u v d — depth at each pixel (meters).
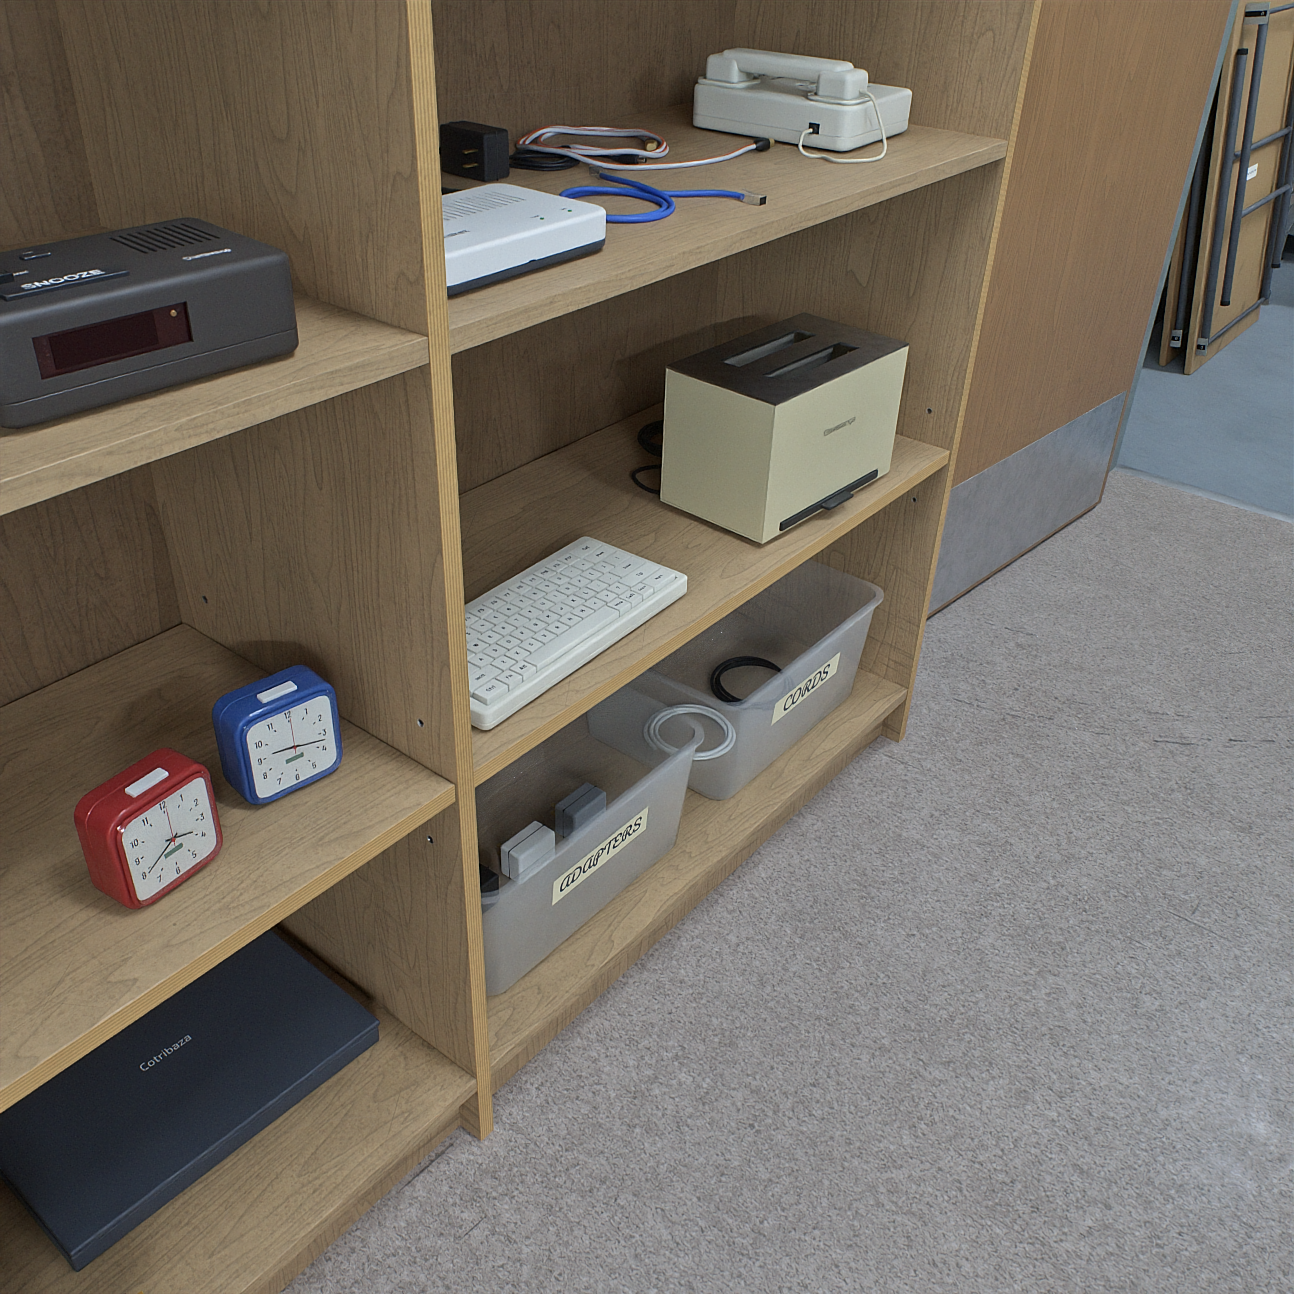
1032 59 1.670
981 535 2.181
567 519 1.422
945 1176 1.271
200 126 0.875
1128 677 2.041
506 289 0.903
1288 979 1.505
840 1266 1.188
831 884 1.619
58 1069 0.799
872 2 1.434
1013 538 2.292
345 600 1.016
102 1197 1.080
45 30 0.924
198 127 0.877
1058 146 1.819
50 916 0.890
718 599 1.283
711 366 1.360
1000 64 1.373
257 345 0.751
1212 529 2.492
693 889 1.480
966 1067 1.384
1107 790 1.796
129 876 0.869
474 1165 1.266
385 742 1.071
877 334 1.463
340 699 1.089
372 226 0.805
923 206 1.498
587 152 1.227
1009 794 1.782
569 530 1.400
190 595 1.188
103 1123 1.140
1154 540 2.446
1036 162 1.791
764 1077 1.365
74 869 0.930
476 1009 1.182
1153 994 1.480
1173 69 1.993
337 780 1.025
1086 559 2.373
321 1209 1.114
